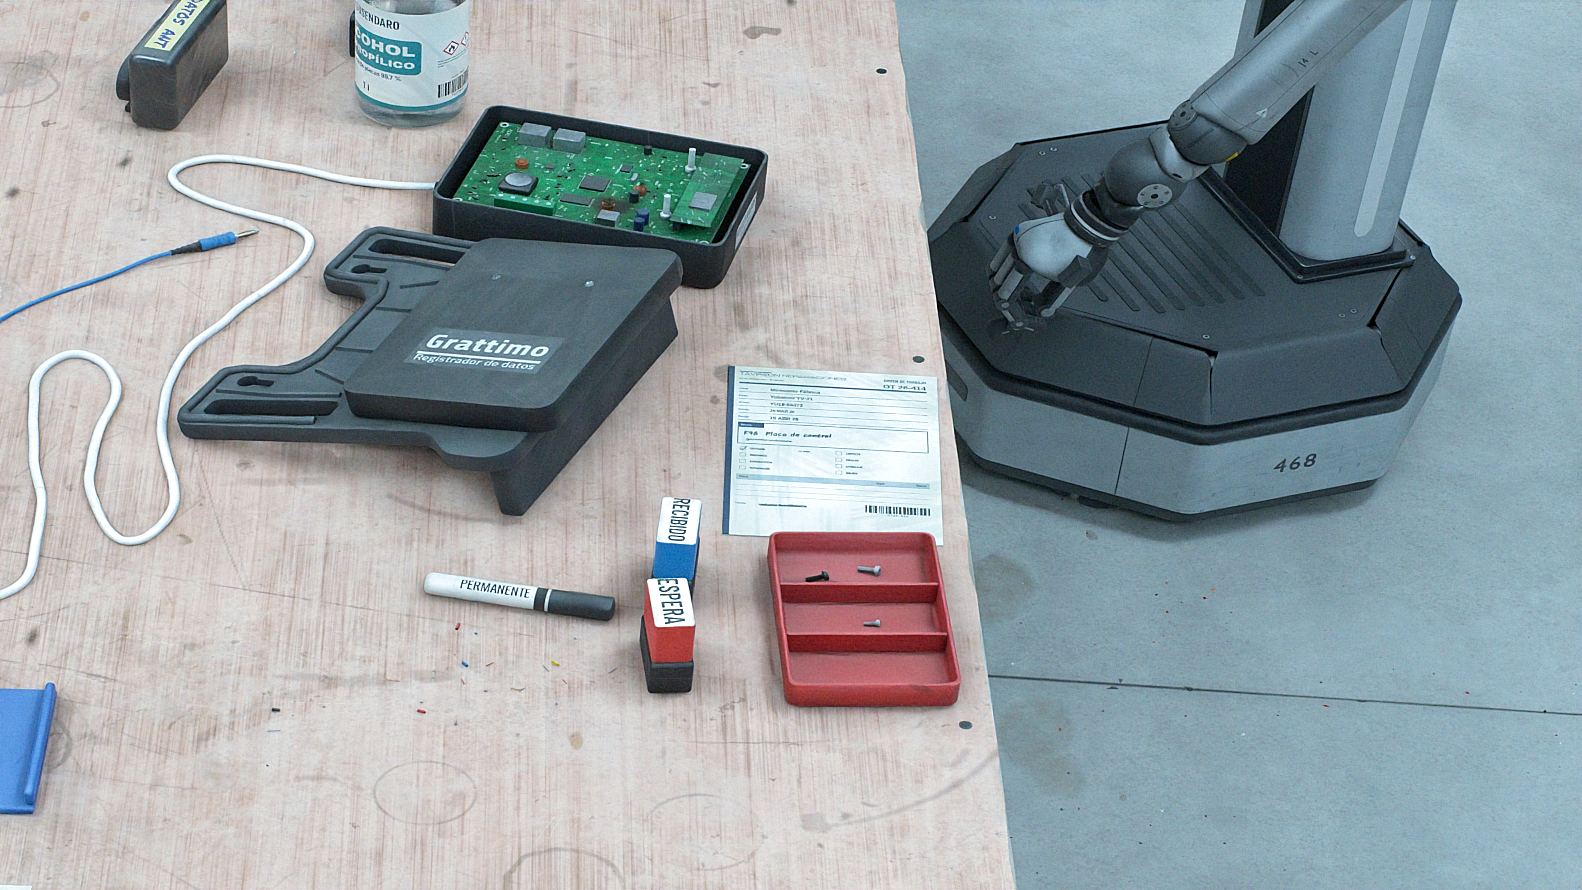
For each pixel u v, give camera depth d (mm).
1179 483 3729
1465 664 3680
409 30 2856
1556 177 4424
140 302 2717
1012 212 3846
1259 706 3606
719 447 2625
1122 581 3748
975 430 3795
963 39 4586
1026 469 3794
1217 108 3408
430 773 2332
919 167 4344
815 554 2528
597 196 2806
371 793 2313
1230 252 3815
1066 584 3737
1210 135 3421
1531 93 4577
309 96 2960
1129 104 4490
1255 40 3394
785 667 2407
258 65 2992
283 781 2316
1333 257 3782
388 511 2541
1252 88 3389
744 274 2801
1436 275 3864
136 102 2885
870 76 3044
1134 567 3767
